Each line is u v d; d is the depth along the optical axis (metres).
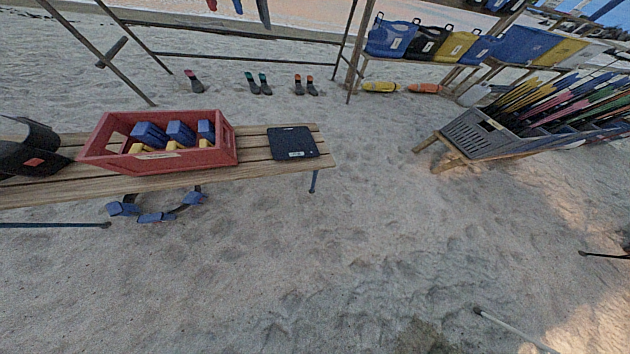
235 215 0.782
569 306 0.767
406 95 1.890
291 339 0.562
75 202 0.711
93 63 1.335
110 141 0.450
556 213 1.119
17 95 1.016
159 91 1.250
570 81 0.779
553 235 1.002
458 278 0.766
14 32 1.430
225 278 0.634
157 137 0.423
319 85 1.709
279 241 0.743
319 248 0.751
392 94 1.848
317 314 0.612
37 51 1.317
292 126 0.608
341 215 0.866
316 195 0.916
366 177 1.051
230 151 0.440
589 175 1.468
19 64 1.191
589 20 1.733
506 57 1.626
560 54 1.714
